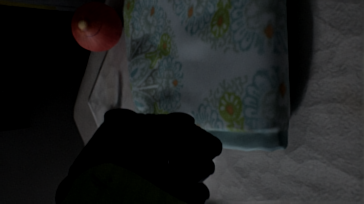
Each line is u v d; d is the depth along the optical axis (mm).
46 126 1590
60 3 1199
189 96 287
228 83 243
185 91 293
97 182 86
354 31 211
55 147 1529
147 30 343
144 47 344
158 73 336
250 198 298
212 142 131
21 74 1420
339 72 221
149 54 341
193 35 276
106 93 522
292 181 260
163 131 137
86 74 590
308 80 240
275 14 222
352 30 211
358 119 214
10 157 1395
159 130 137
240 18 231
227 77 243
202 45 267
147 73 344
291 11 245
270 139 227
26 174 1373
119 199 81
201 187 148
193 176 140
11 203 1263
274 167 273
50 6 1207
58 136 1580
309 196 249
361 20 206
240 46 233
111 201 82
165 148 149
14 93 1349
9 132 1477
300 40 242
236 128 239
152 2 325
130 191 83
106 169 89
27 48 1556
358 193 219
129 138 127
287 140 236
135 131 135
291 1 244
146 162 148
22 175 1362
